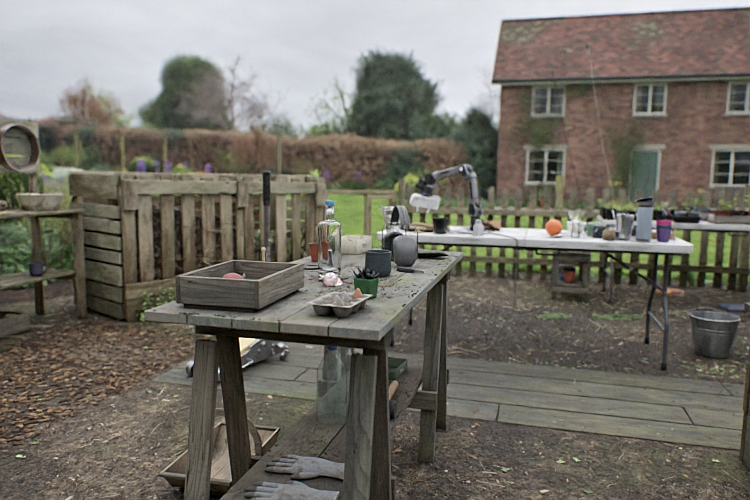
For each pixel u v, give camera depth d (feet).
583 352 12.766
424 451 7.693
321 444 5.920
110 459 7.648
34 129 14.823
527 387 10.548
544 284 20.886
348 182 76.645
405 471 7.444
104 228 14.837
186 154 84.149
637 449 8.177
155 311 4.566
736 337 14.140
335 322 4.300
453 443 8.234
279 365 11.560
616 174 67.744
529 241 11.779
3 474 7.271
